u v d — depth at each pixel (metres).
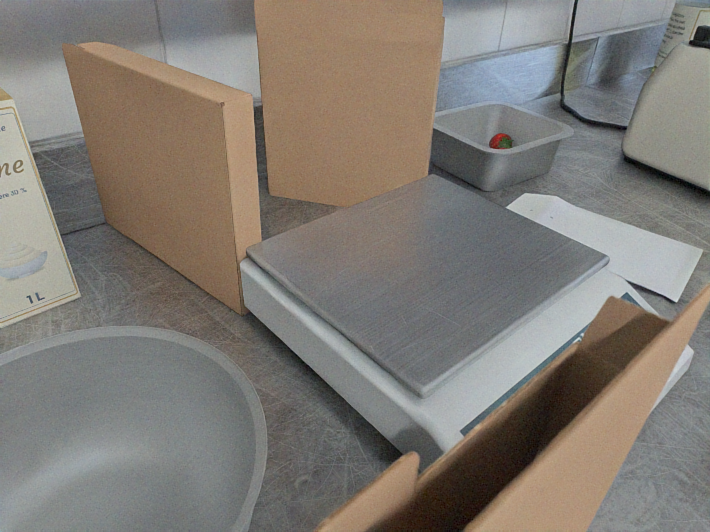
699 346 0.479
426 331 0.368
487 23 0.895
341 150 0.626
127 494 0.342
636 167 0.799
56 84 0.541
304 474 0.361
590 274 0.436
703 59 0.688
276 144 0.644
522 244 0.464
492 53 0.940
